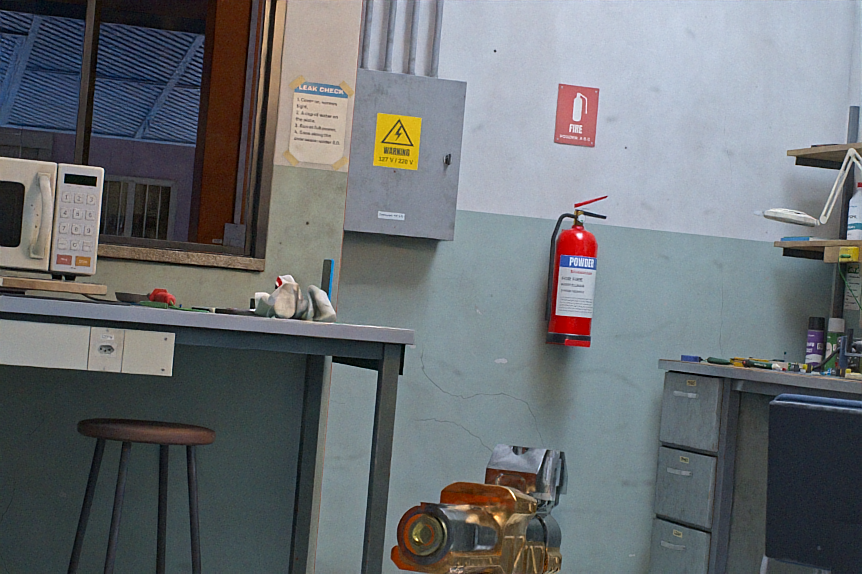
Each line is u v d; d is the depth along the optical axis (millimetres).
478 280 6779
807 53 7153
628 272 6950
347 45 5360
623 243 6943
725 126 7057
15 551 5109
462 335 6764
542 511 6533
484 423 6794
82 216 4573
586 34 6888
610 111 6920
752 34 7084
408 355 6706
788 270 7143
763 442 6545
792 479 3412
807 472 3389
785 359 7145
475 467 6786
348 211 6485
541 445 6860
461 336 6763
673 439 6792
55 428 5135
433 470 6740
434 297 6731
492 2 6779
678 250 7008
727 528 6464
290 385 5326
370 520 4645
